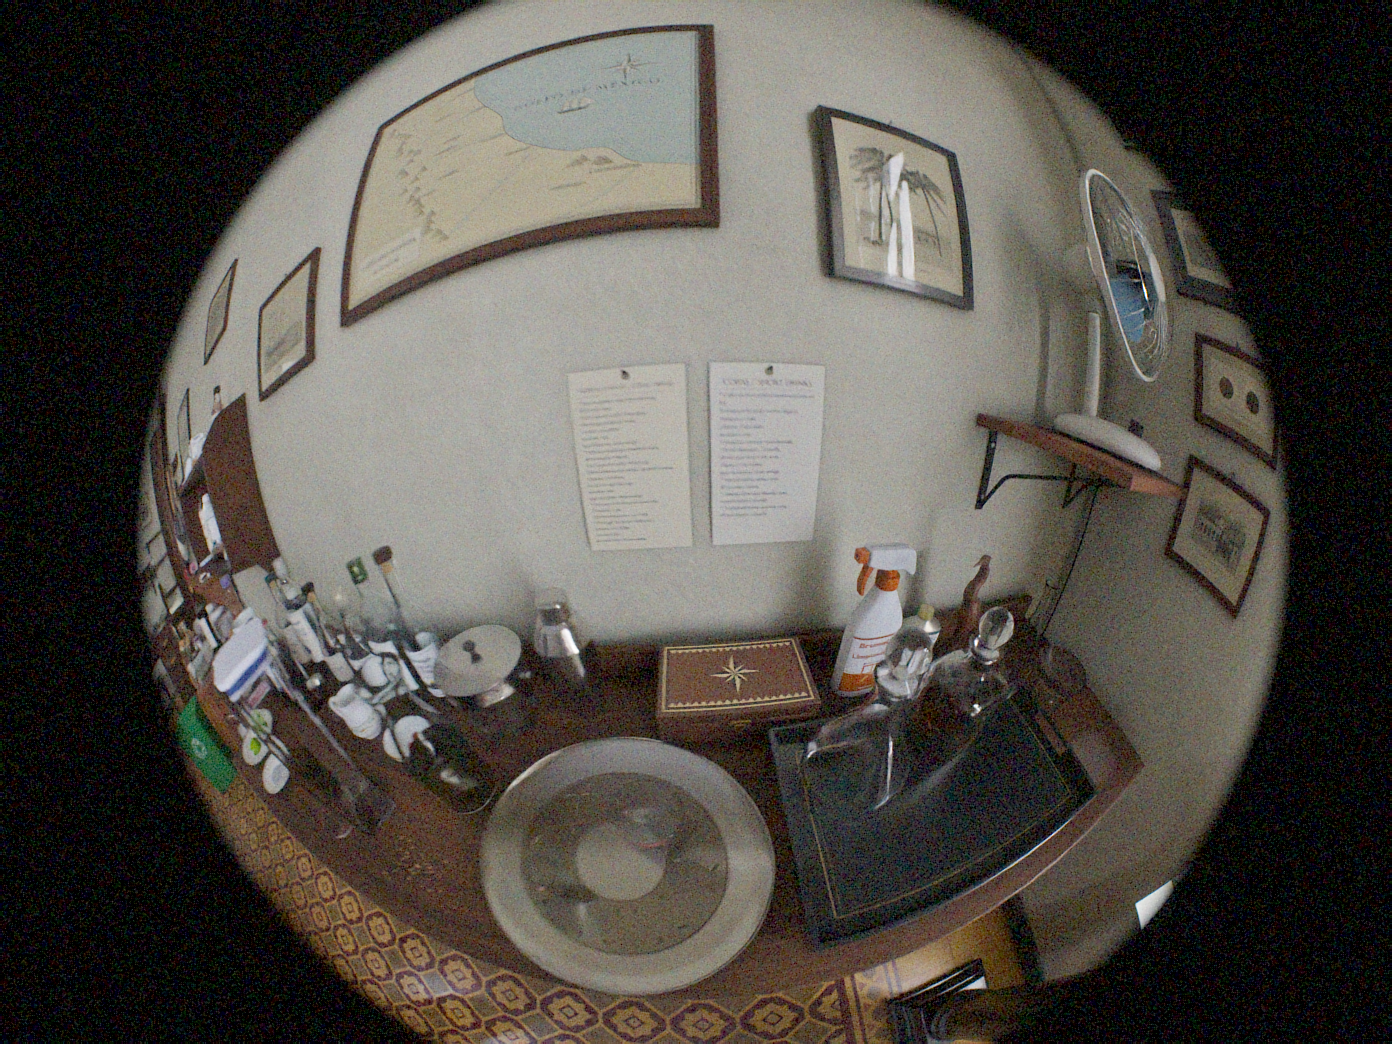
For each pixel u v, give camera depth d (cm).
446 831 27.3
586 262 33.7
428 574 50.9
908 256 33.6
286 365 26.5
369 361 33.4
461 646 43.0
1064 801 22.4
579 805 35.7
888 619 45.4
